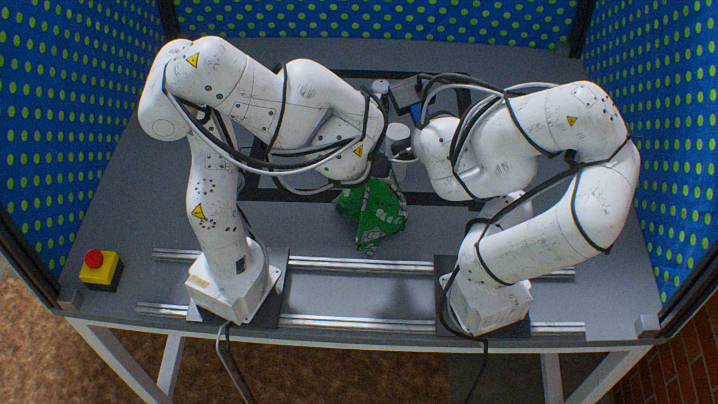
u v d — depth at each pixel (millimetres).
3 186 849
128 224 1149
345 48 1563
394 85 853
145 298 1029
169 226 1145
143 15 1394
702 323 1223
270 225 1146
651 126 1084
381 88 1299
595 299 1020
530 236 630
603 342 967
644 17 1089
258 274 949
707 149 852
